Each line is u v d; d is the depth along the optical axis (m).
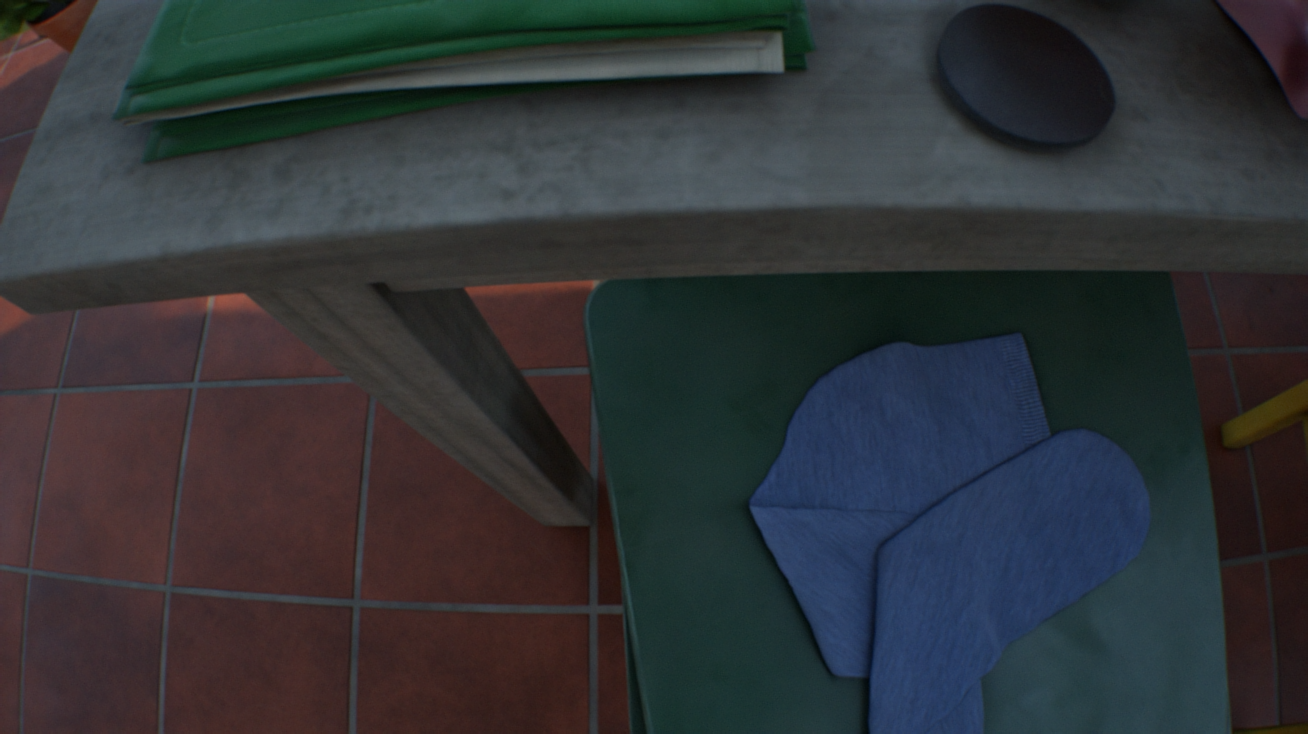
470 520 0.917
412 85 0.186
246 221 0.186
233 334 1.032
